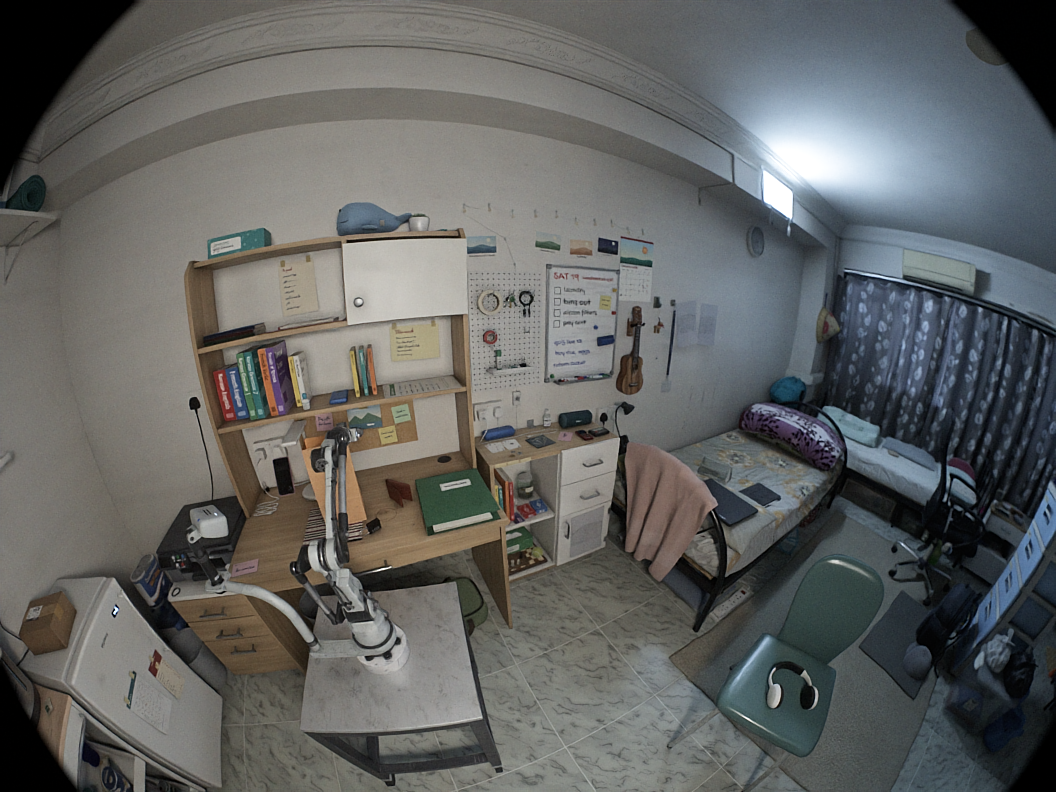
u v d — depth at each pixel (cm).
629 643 138.5
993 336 114.9
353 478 102.6
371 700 56.8
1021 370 91.2
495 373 146.3
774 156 147.2
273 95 52.2
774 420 219.8
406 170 105.8
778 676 74.8
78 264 38.1
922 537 161.0
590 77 94.9
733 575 135.9
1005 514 88.5
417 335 133.8
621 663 128.6
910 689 69.6
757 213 198.5
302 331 93.4
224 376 88.8
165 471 92.7
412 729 53.0
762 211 190.4
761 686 73.2
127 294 61.9
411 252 99.8
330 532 52.4
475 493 122.6
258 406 94.9
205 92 36.4
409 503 121.6
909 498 170.0
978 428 143.0
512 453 149.3
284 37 39.4
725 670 117.5
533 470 183.4
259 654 93.7
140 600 76.4
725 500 150.2
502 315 147.8
